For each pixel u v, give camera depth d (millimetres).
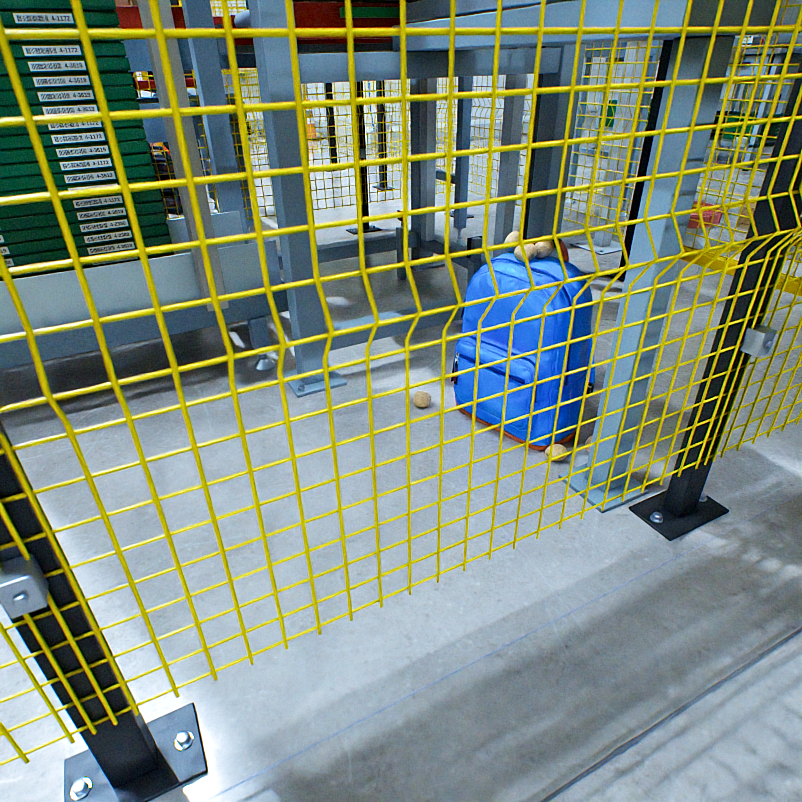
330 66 1307
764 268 866
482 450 1395
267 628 970
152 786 754
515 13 1000
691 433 1006
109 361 459
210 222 1450
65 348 1501
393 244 2526
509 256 1307
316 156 5869
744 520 1165
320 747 799
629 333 1046
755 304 920
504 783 754
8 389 1724
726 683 865
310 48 2006
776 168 768
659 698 848
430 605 1003
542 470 1322
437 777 762
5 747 810
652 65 2943
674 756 777
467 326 1404
